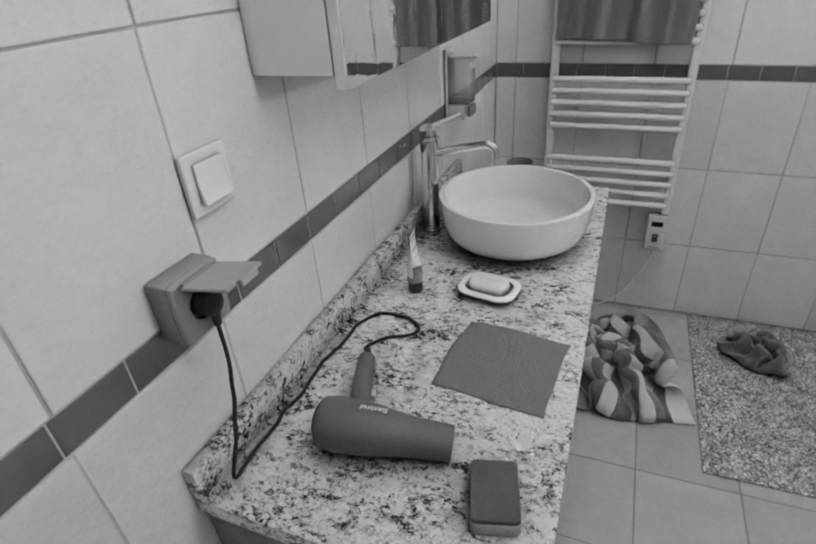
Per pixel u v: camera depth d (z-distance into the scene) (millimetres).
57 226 499
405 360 962
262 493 735
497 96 2135
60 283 510
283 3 659
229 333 764
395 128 1227
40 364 501
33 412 501
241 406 803
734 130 1883
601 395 1822
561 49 1959
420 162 1417
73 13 483
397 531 674
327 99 927
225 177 687
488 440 792
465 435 803
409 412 851
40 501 519
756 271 2107
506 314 1065
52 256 498
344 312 1061
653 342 1981
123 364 594
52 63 472
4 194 450
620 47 1883
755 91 1798
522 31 1977
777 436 1701
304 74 700
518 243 1150
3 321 463
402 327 1049
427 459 747
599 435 1762
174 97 609
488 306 1093
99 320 557
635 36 1745
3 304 461
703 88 1852
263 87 758
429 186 1337
